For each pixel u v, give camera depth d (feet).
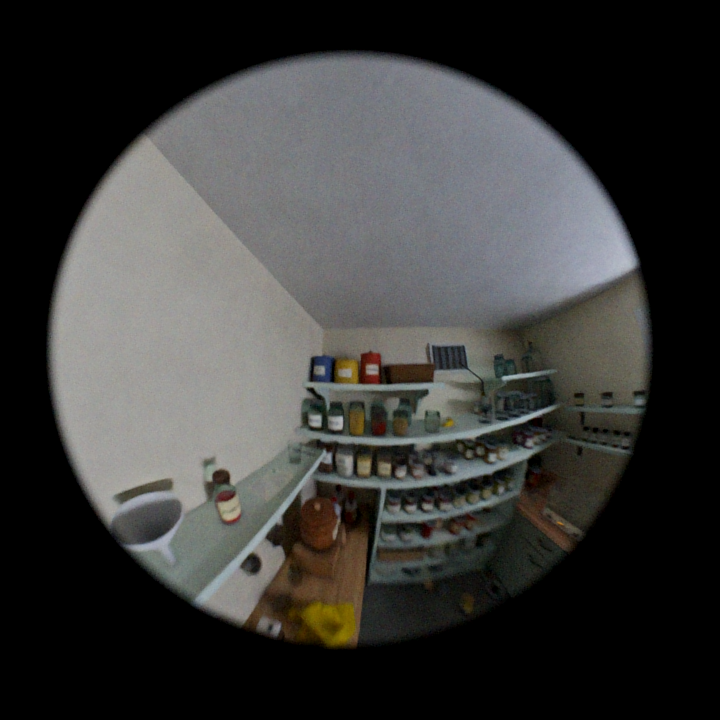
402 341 3.249
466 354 2.778
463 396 2.614
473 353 2.805
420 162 0.347
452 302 1.997
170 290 0.428
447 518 1.358
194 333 0.658
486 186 0.318
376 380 2.469
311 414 2.159
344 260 1.385
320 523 0.925
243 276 1.084
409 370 2.276
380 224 0.912
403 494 1.908
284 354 1.939
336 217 0.859
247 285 1.161
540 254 0.521
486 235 0.707
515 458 1.071
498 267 0.998
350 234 1.040
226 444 0.805
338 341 3.545
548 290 0.859
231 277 0.940
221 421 0.823
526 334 2.334
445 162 0.292
